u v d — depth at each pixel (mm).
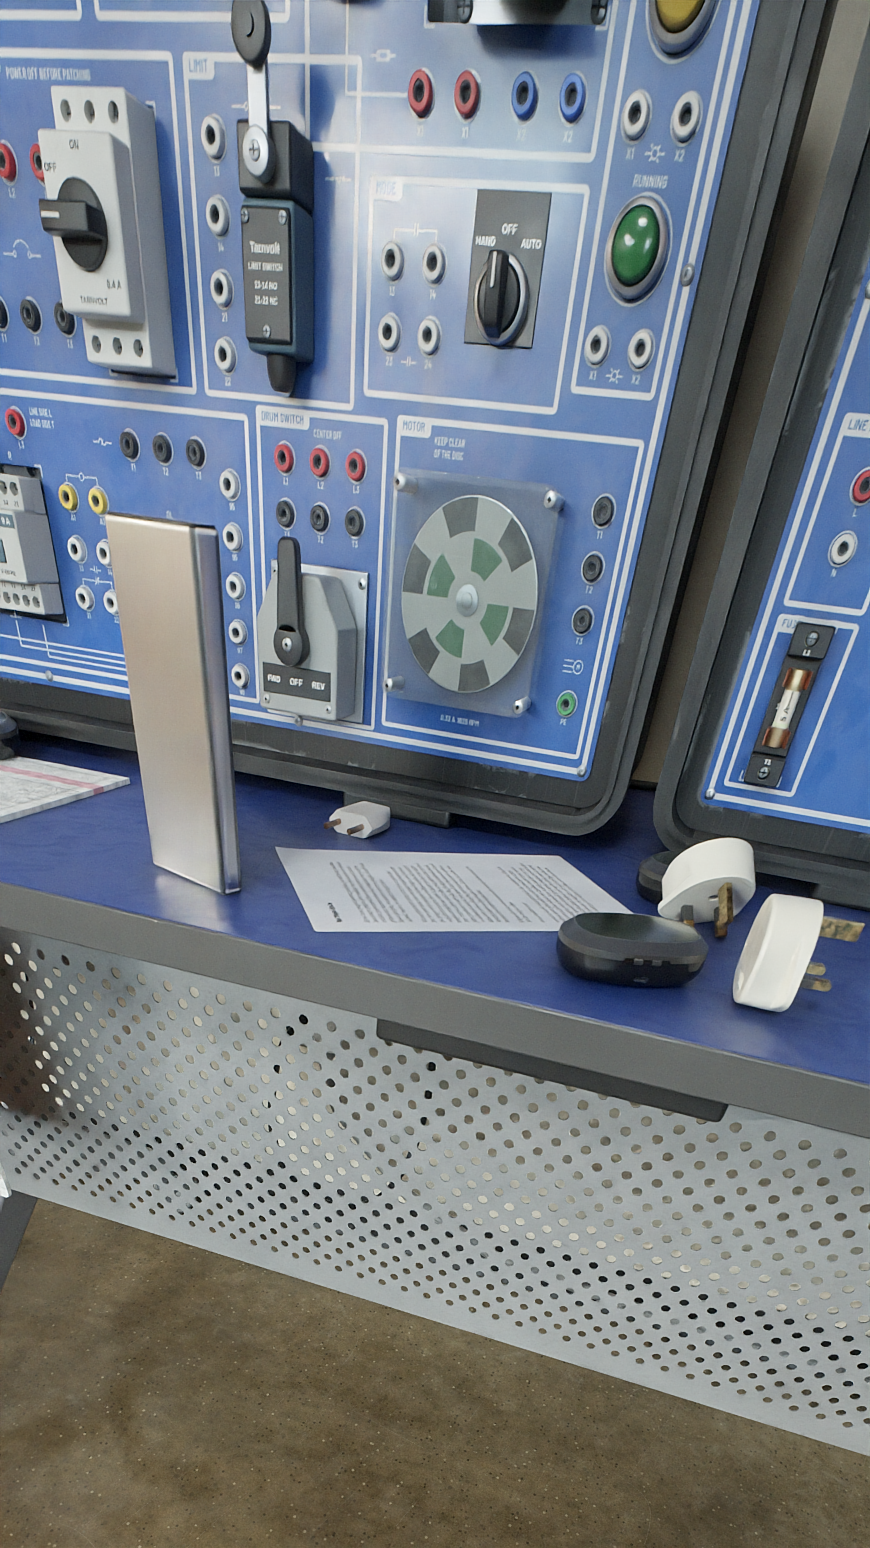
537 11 363
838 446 403
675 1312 629
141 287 428
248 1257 761
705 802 524
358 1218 675
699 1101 432
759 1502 1066
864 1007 401
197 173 412
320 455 467
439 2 366
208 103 395
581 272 393
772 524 431
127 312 426
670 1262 597
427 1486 1035
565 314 403
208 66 388
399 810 575
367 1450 1066
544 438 435
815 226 352
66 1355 1135
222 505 502
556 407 426
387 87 375
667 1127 522
